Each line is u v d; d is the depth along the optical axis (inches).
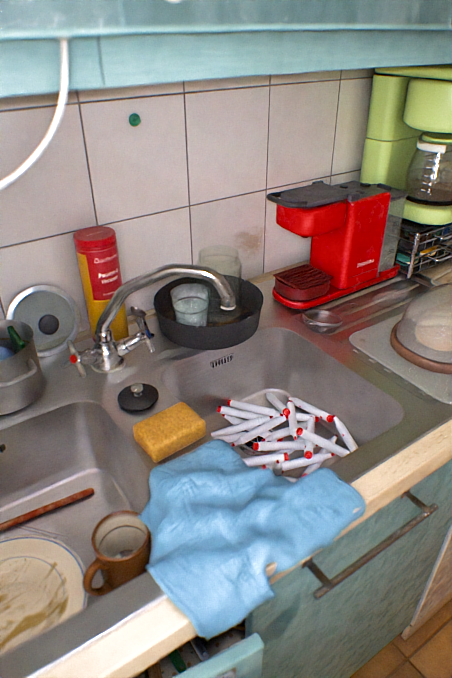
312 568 25.71
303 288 40.42
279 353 40.48
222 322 39.89
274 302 42.81
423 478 30.63
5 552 27.93
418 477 27.76
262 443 34.65
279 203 36.44
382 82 42.14
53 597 26.41
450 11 27.37
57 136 31.29
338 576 25.37
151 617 20.34
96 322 36.28
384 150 44.52
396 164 45.95
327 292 42.42
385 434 29.10
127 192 35.74
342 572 25.57
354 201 38.59
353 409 35.41
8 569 27.57
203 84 35.22
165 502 25.52
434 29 29.28
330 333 38.79
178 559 22.11
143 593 21.12
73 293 37.00
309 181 45.23
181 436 27.64
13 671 18.48
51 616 25.55
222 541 22.96
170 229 39.21
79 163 32.85
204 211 40.28
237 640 46.87
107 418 31.57
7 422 30.32
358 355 36.37
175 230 39.52
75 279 36.57
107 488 33.59
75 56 19.22
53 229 33.91
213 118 36.87
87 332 39.02
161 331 38.77
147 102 33.53
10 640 24.78
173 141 35.93
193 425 28.16
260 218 43.94
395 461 27.44
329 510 24.45
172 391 36.24
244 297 41.79
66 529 30.86
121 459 31.35
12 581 27.44
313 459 34.15
